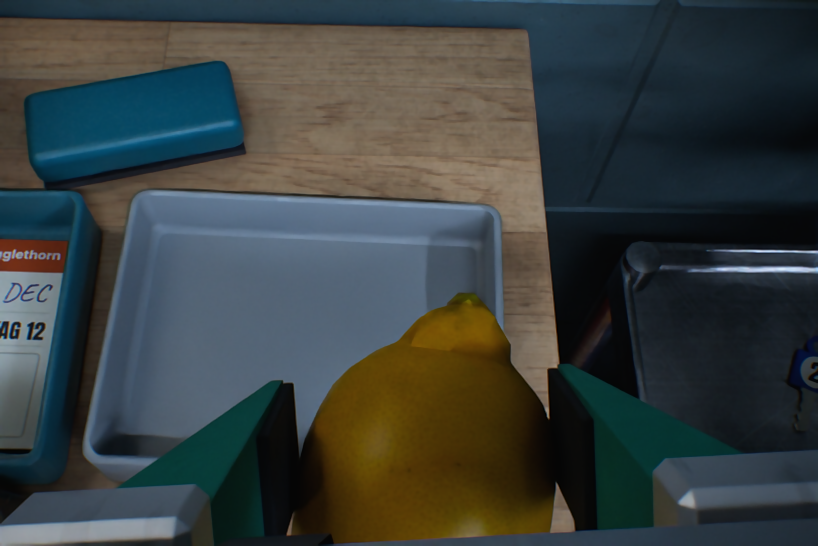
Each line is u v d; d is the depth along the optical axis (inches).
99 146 15.95
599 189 25.45
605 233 27.87
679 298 23.56
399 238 16.19
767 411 22.18
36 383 14.56
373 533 5.49
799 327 23.28
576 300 32.57
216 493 4.24
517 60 18.57
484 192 17.03
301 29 18.77
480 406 5.80
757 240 28.31
